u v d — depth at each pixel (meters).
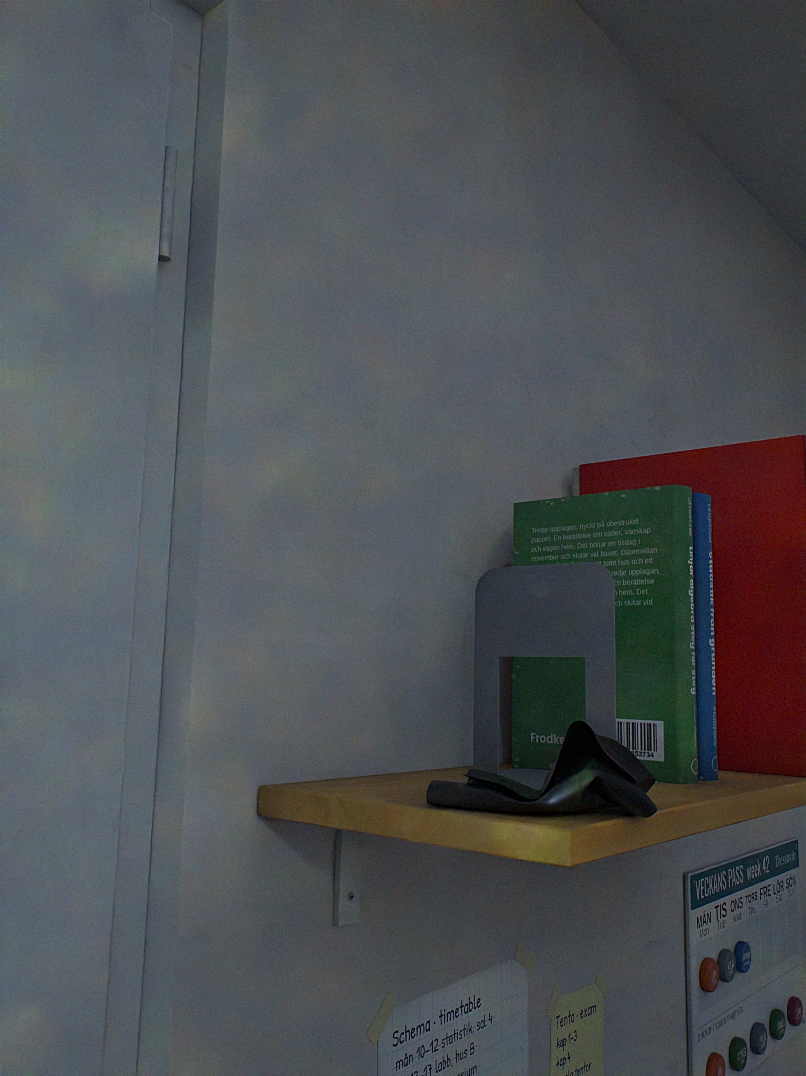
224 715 0.633
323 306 0.738
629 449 1.126
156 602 0.634
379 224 0.799
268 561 0.673
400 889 0.754
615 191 1.151
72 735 0.566
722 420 1.362
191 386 0.657
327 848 0.696
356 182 0.780
